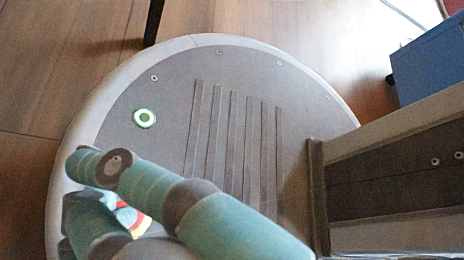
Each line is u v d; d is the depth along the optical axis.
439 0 1.799
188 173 0.268
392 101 0.991
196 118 0.295
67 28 0.481
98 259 0.077
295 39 0.819
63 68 0.454
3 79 0.405
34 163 0.388
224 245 0.071
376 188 0.273
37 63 0.436
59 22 0.477
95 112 0.246
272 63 0.391
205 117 0.303
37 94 0.421
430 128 0.241
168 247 0.076
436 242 0.215
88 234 0.088
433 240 0.217
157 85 0.286
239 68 0.355
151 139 0.263
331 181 0.326
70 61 0.464
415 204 0.236
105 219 0.095
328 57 0.876
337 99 0.442
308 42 0.848
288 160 0.342
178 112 0.288
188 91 0.303
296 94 0.394
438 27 0.849
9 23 0.436
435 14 1.627
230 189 0.286
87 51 0.485
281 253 0.070
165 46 0.311
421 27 1.426
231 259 0.069
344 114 0.436
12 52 0.423
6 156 0.375
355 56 0.968
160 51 0.304
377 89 0.965
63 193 0.213
